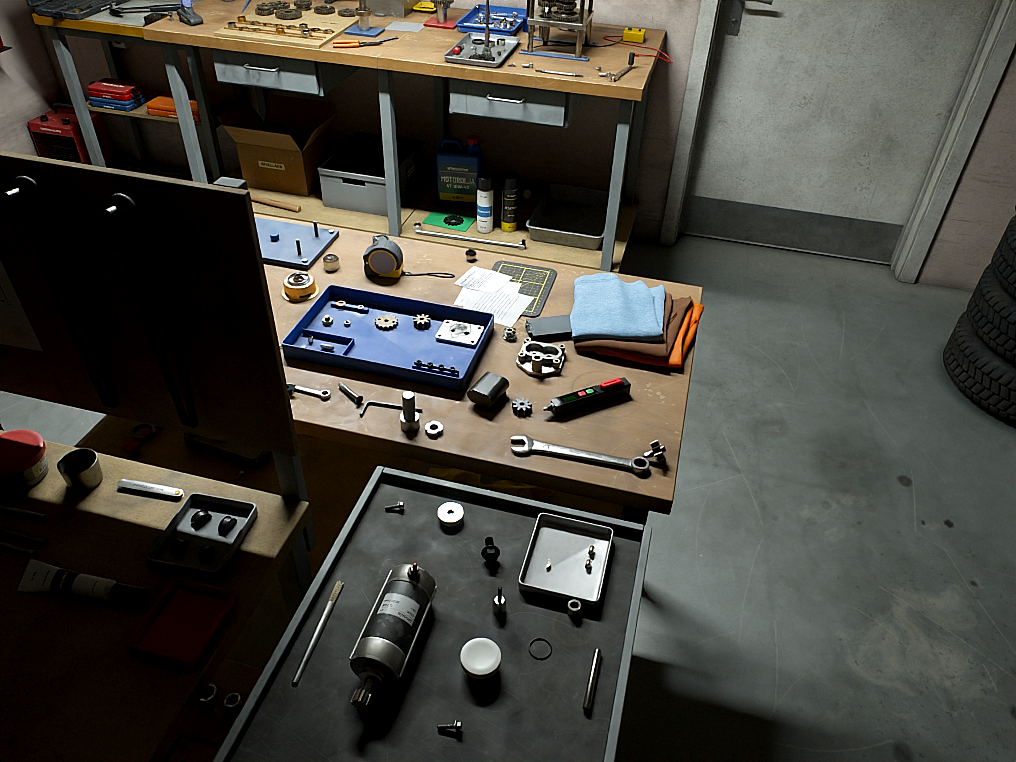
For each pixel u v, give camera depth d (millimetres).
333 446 1841
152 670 913
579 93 2543
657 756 1752
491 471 1201
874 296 3247
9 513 1086
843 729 1813
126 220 869
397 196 3023
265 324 910
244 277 874
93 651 929
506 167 3512
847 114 3107
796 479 2425
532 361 1339
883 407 2702
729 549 2206
